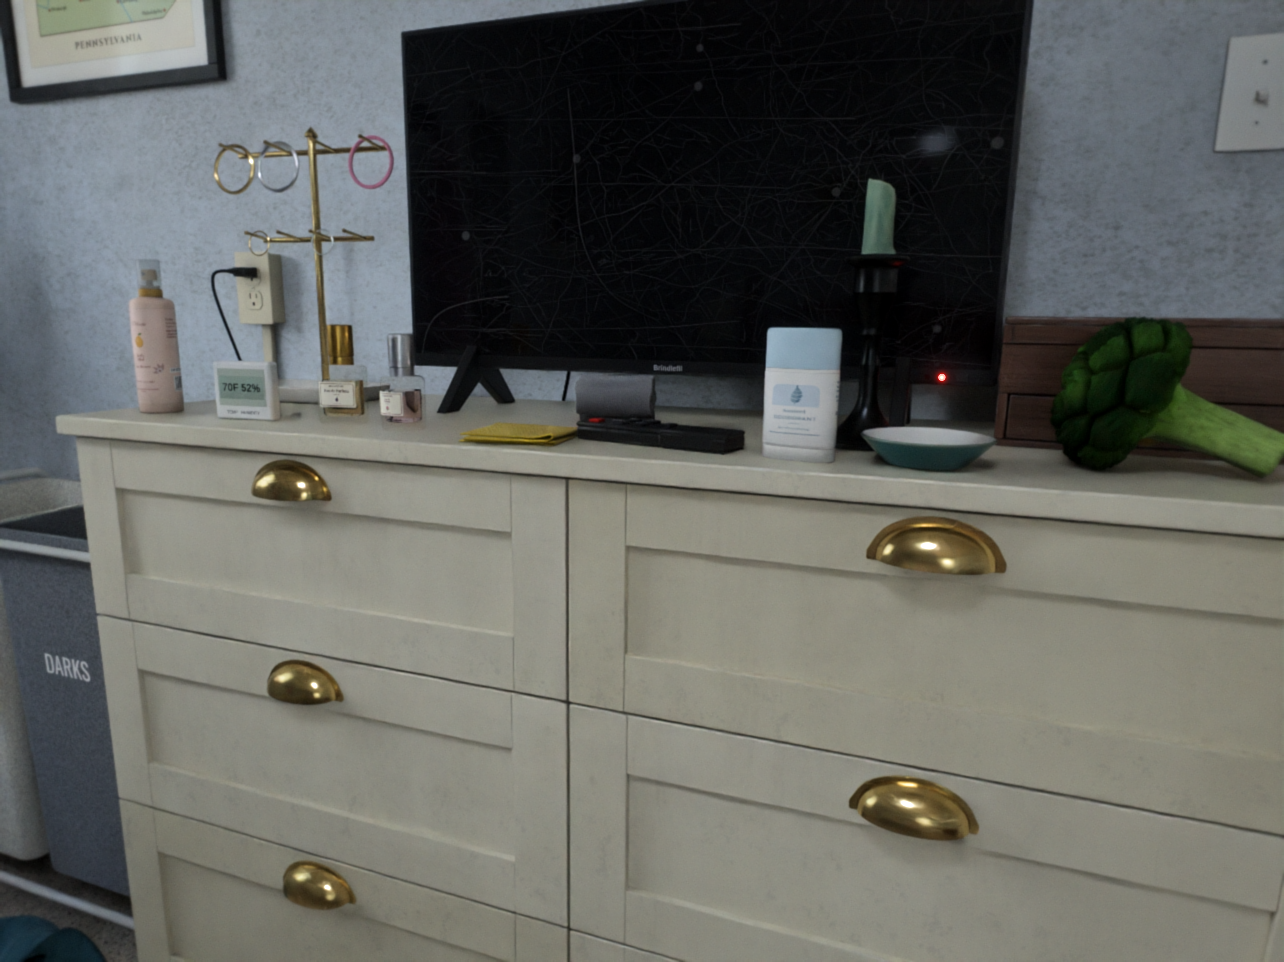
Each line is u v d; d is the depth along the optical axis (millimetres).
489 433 814
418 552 847
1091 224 965
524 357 1074
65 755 1273
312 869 964
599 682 790
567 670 804
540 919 872
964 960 719
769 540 706
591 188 1001
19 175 1559
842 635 706
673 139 956
